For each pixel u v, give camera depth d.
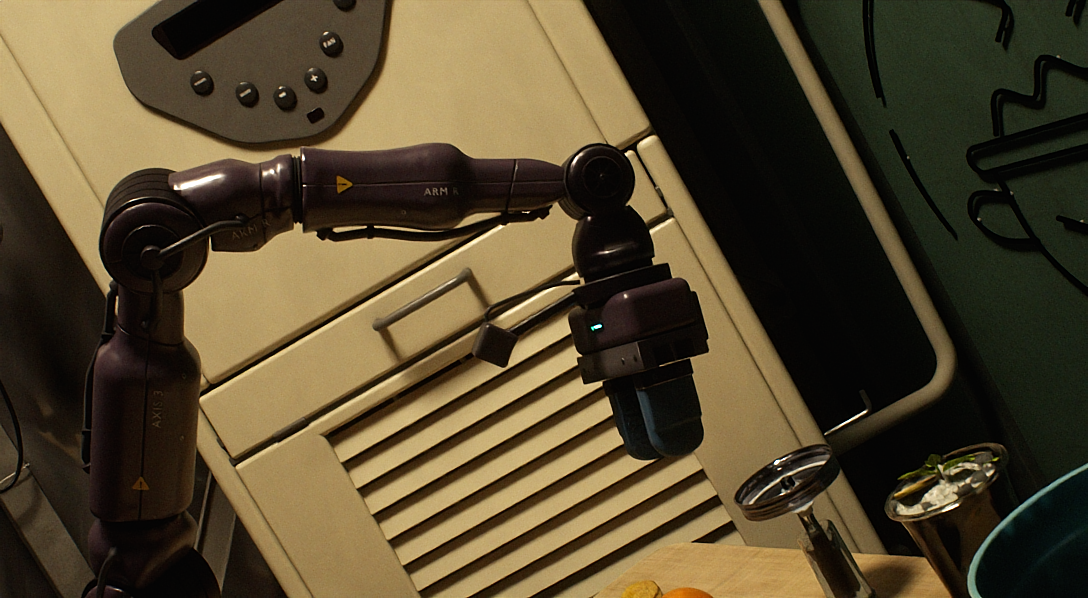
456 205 1.084
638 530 1.786
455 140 1.718
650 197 1.723
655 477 1.779
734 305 1.739
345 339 1.754
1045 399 2.211
